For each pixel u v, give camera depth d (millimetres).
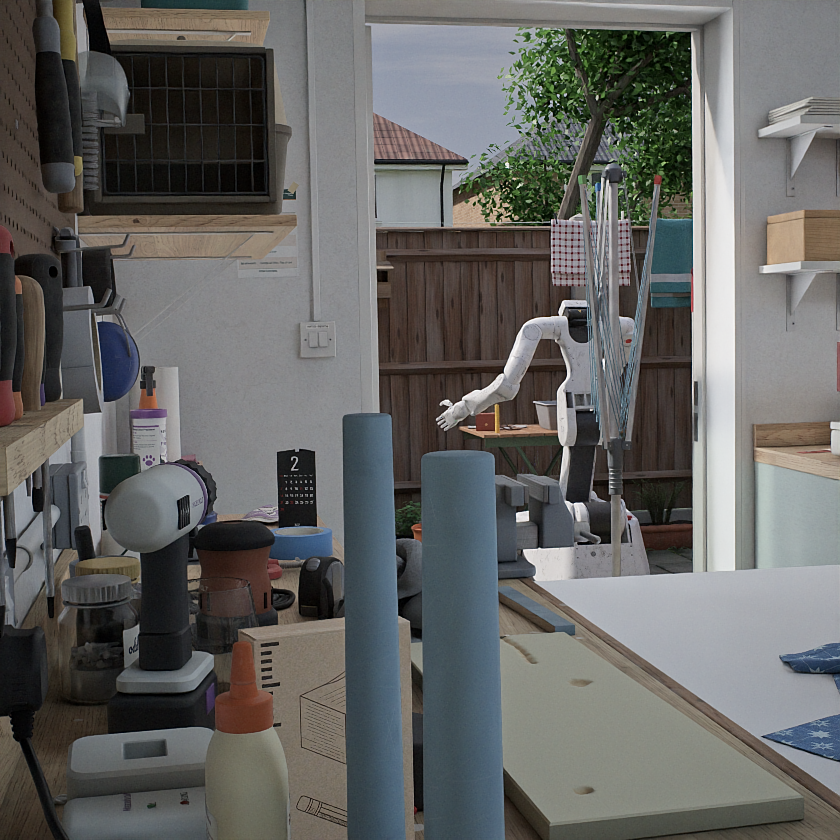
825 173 3331
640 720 1046
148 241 2192
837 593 2246
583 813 848
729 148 3304
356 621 621
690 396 7447
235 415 3094
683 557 6750
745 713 1564
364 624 619
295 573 1815
